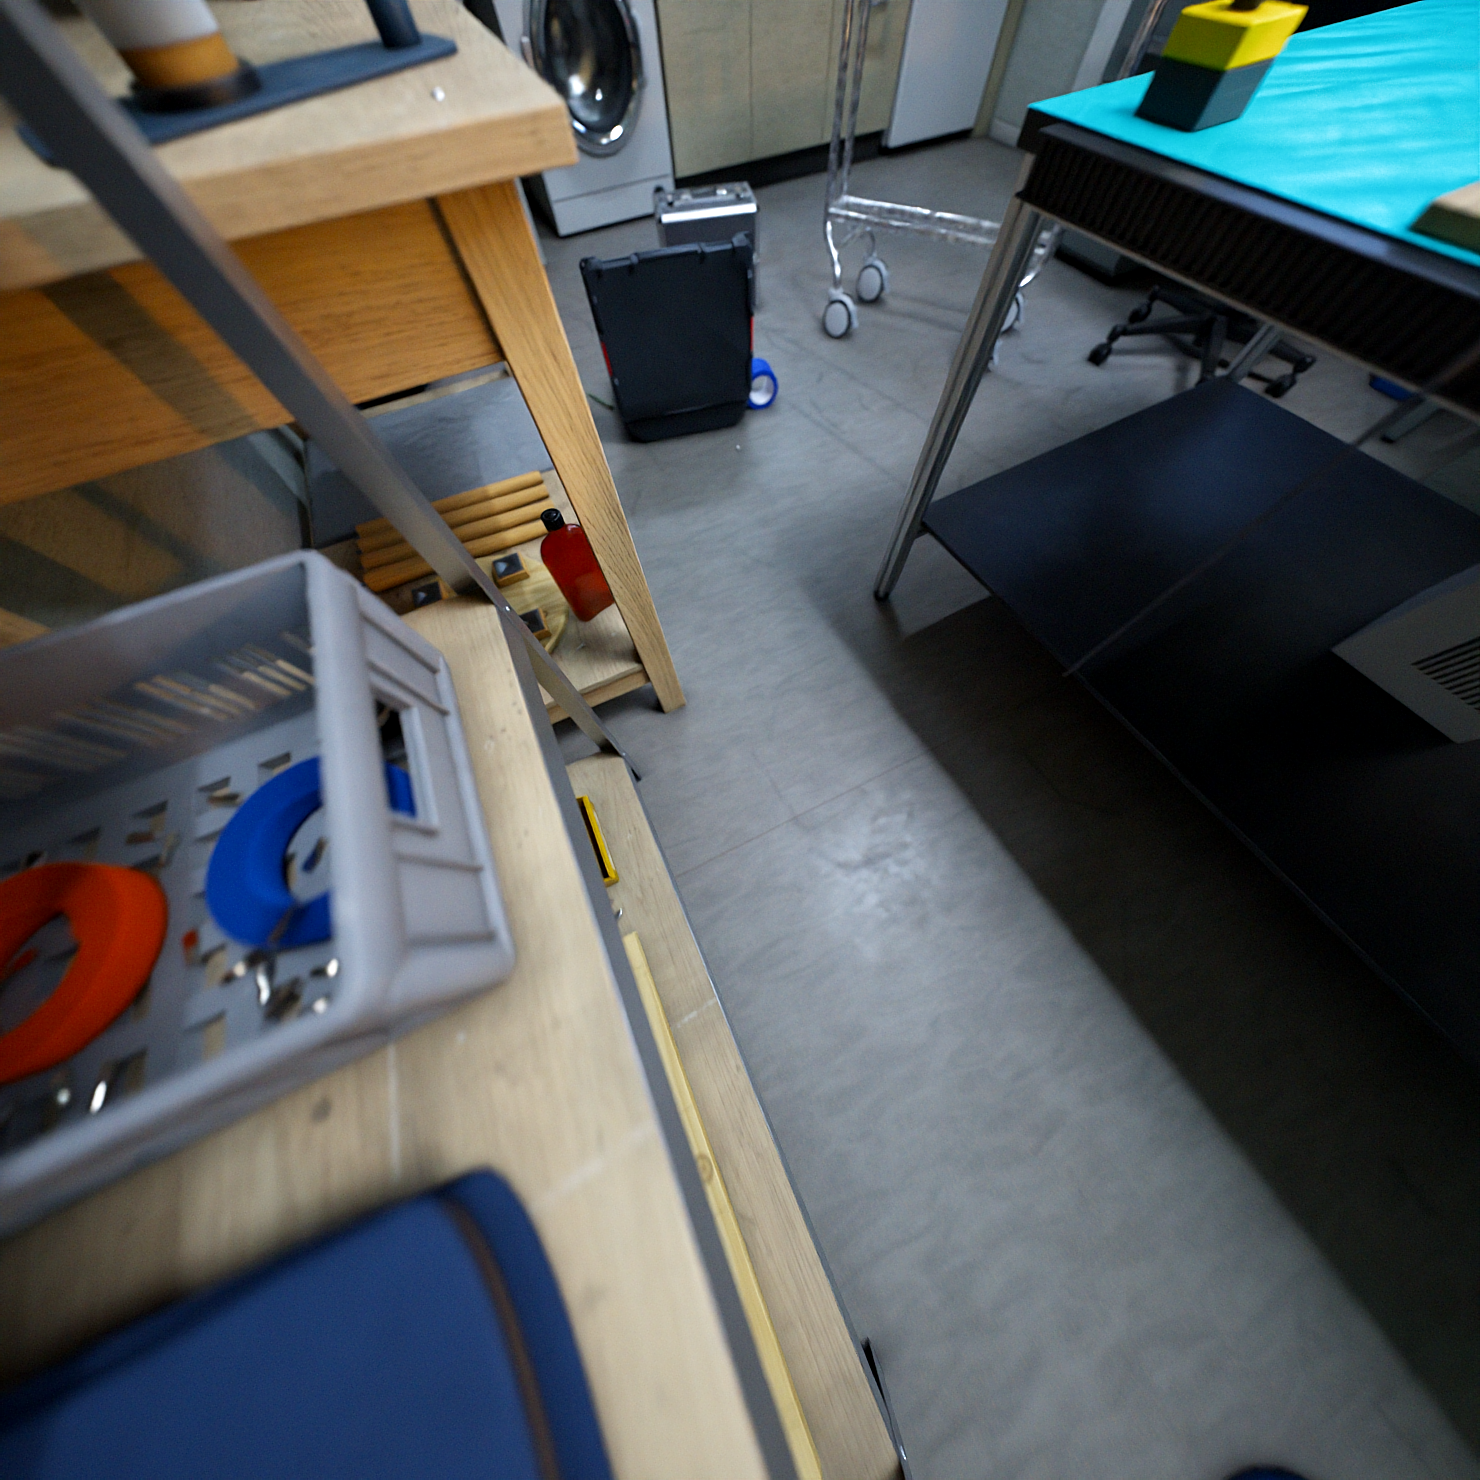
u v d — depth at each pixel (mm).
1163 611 775
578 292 1810
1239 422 978
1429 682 654
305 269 286
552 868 308
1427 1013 523
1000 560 837
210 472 823
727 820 880
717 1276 235
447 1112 253
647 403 1246
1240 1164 643
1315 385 1387
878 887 818
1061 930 778
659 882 702
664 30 1679
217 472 840
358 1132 251
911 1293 601
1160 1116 669
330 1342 151
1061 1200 634
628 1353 212
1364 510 857
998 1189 641
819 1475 438
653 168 1960
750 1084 591
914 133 2234
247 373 311
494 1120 251
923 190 2109
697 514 1245
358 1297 158
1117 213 403
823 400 1446
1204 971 745
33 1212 222
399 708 283
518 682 374
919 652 1028
